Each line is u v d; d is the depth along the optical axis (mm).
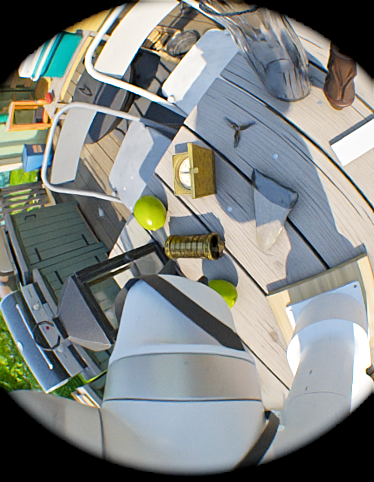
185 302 99
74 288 289
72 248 1660
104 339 278
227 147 323
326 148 237
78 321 280
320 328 214
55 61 806
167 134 1237
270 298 327
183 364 68
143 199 386
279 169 287
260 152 296
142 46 1046
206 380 63
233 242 360
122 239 528
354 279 240
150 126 756
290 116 253
